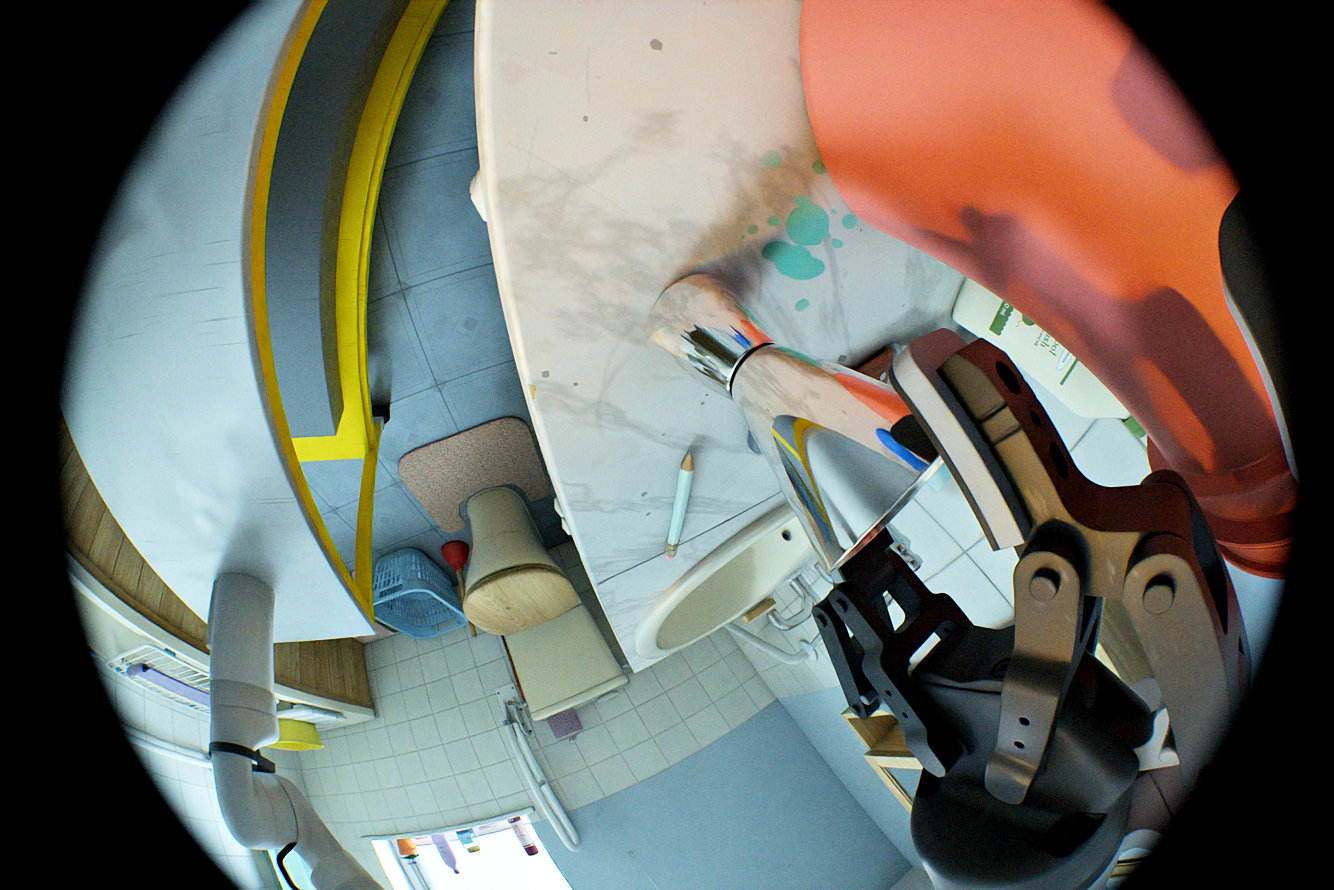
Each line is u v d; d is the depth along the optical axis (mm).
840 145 74
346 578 317
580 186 67
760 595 680
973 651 56
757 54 54
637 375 121
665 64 50
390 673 1050
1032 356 191
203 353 81
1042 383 194
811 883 569
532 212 66
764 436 80
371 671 1023
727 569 726
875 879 516
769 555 654
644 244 88
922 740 54
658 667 1298
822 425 64
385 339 648
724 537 293
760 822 816
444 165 470
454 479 1049
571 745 1019
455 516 1155
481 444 1028
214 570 141
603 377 114
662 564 260
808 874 606
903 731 73
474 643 1260
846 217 115
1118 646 119
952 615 73
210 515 126
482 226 622
